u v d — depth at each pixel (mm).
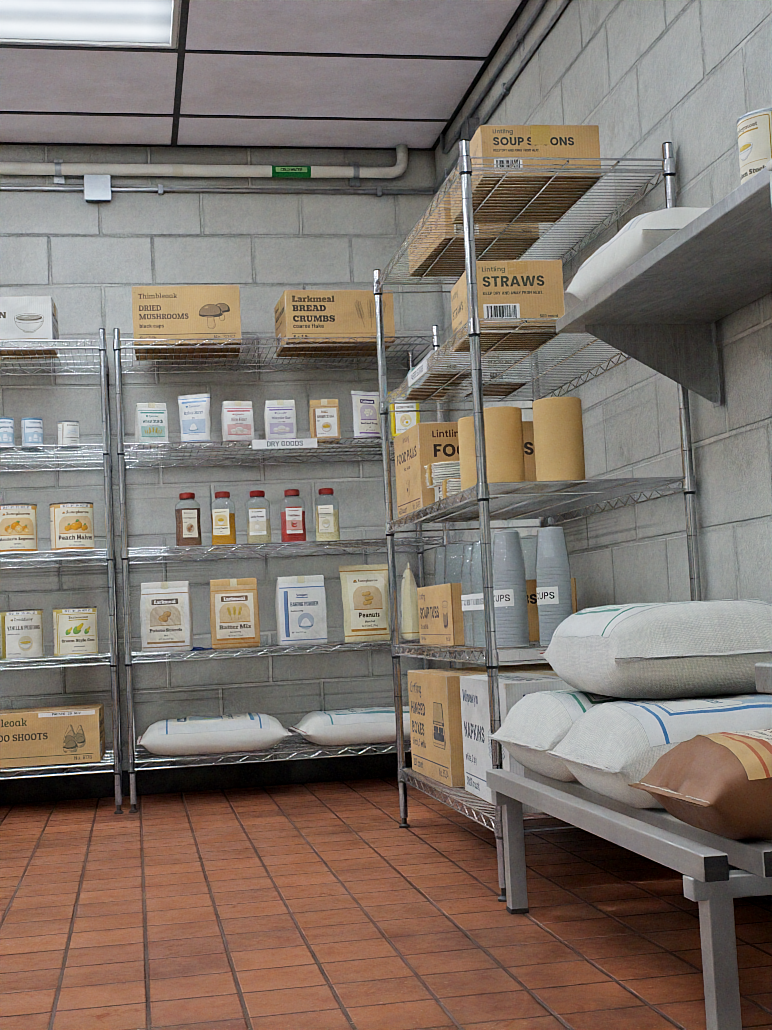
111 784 5478
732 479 3120
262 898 3300
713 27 3137
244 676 5607
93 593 5527
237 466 5667
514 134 3427
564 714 2752
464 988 2420
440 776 3887
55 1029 2296
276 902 3244
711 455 3227
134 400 5614
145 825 4630
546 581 3279
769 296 2911
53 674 5476
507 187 3502
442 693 3830
